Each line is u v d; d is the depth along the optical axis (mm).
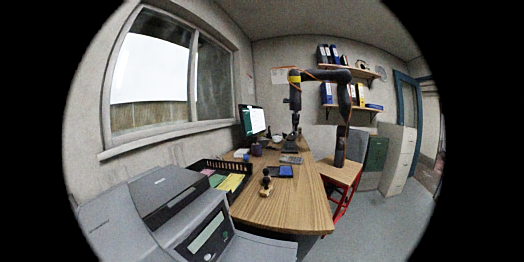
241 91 1223
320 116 1387
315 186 393
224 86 1815
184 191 149
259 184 465
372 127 1047
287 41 1213
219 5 500
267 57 1417
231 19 785
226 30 766
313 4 389
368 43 563
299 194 366
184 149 572
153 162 382
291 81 525
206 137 750
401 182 469
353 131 1011
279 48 1301
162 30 824
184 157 571
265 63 1460
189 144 608
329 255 428
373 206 654
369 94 942
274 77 1480
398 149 521
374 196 781
